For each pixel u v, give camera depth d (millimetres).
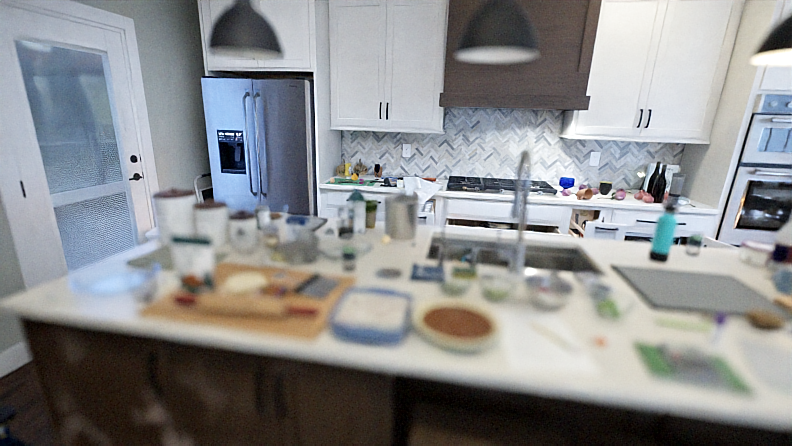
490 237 1952
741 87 2594
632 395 851
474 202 3023
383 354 960
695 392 858
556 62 2716
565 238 1945
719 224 2761
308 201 3162
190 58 3402
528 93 2798
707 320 1150
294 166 3098
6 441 1509
